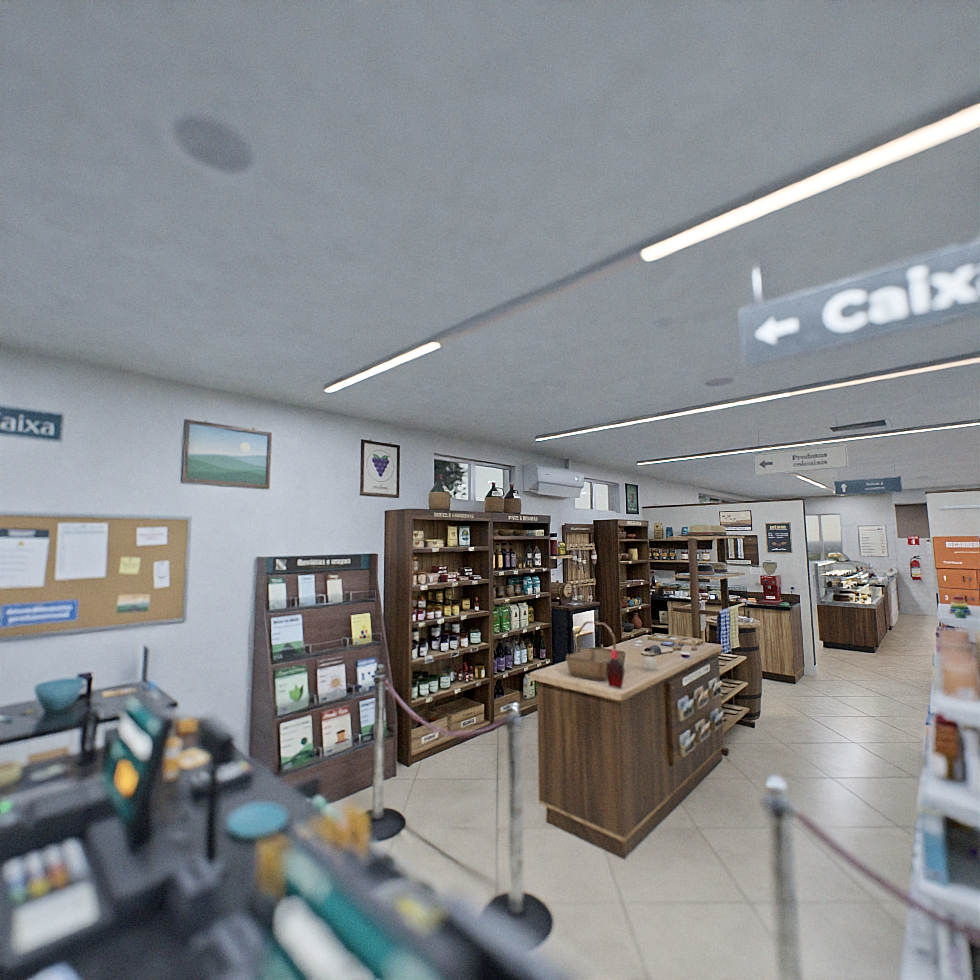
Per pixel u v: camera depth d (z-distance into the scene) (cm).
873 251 172.7
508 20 94.9
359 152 127.1
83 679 242.2
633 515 748.5
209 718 125.8
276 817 140.3
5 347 250.2
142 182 136.9
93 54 100.6
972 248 127.4
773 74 106.3
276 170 133.0
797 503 626.8
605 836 268.0
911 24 95.8
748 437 492.8
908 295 135.8
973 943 172.7
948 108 114.4
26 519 250.4
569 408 378.5
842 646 741.8
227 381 308.2
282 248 168.6
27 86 107.4
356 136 122.0
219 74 105.3
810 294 152.2
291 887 62.7
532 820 297.5
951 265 130.0
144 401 293.3
